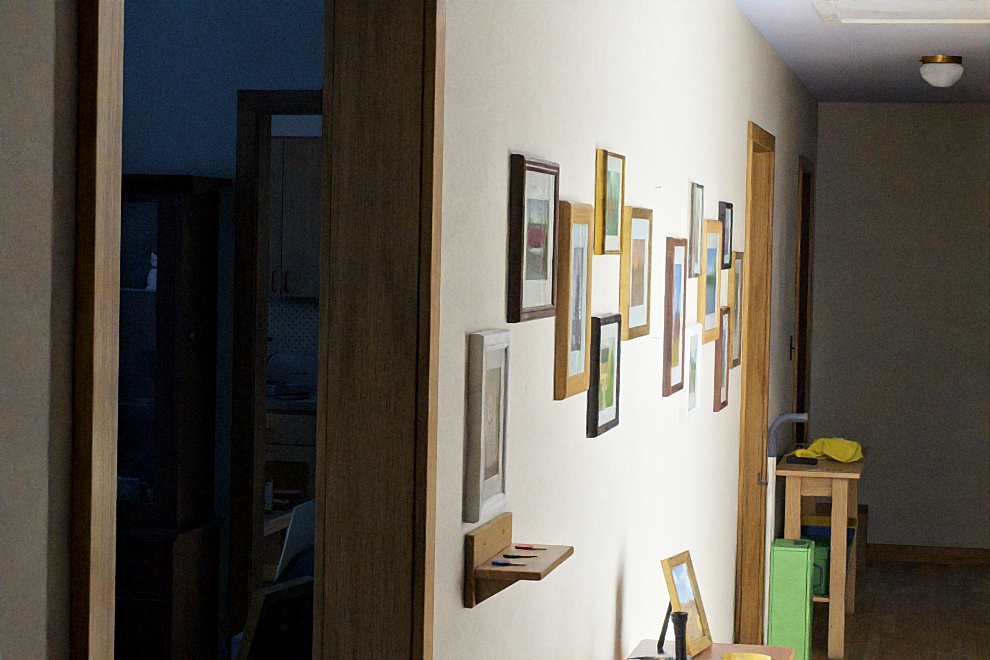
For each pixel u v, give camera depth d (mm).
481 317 3387
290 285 10521
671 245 5592
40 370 1734
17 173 1681
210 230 6632
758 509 8839
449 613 3223
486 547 3404
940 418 11915
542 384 3923
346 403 2993
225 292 6730
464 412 3286
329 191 2994
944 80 8981
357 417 2991
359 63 2975
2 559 1674
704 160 6438
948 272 11883
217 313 6737
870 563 11878
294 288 10518
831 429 12029
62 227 1770
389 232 2974
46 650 1762
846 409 12010
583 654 4470
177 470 6409
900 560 11965
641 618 5341
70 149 1781
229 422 6740
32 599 1732
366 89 2974
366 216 2980
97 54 1787
